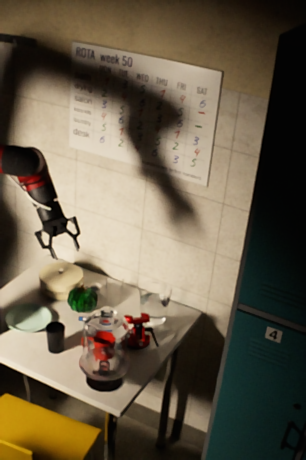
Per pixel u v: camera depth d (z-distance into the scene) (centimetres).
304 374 174.5
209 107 199.2
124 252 246.3
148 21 194.2
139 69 203.7
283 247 158.3
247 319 174.6
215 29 185.6
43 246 189.6
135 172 225.7
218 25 184.5
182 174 216.3
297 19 172.5
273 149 146.6
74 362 211.4
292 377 177.0
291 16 172.9
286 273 161.6
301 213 151.4
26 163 171.1
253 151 200.4
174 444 281.4
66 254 261.4
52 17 209.1
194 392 265.8
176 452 277.6
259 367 180.9
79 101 220.8
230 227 218.5
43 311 230.4
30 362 209.3
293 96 137.8
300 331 169.3
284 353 174.2
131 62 203.7
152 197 227.6
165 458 274.2
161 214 229.4
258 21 178.2
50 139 236.0
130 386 204.4
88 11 201.8
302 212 151.1
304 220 151.9
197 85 197.2
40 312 230.5
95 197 239.7
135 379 207.3
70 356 213.7
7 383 303.4
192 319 236.5
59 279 238.3
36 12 210.9
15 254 276.0
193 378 262.1
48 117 231.4
